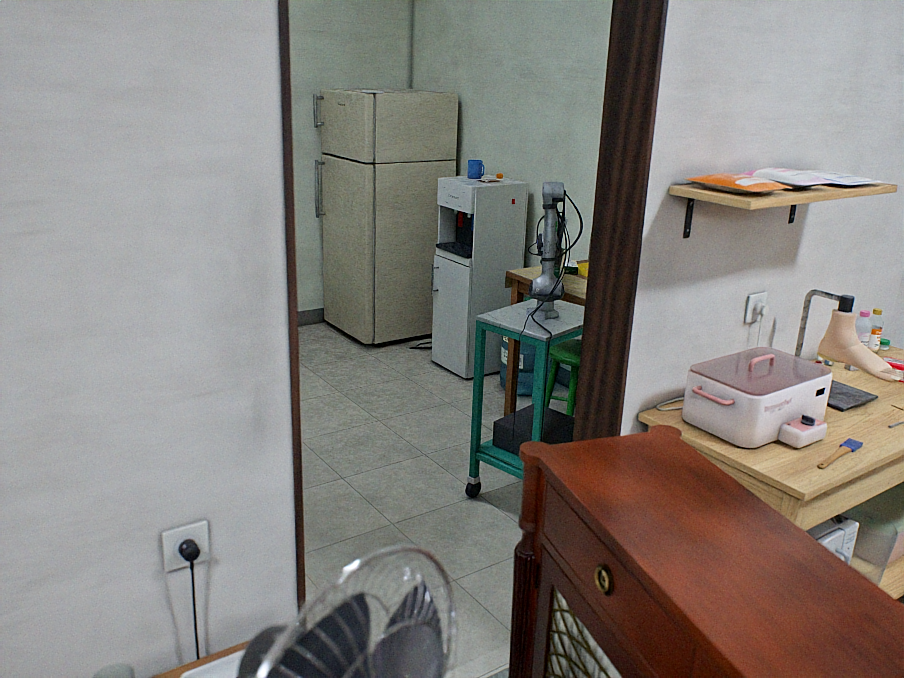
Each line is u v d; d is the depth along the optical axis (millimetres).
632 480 1491
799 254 2424
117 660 1502
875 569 2475
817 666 1042
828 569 1246
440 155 4617
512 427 3063
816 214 2416
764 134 2164
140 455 1415
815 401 2093
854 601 1173
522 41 4153
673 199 2028
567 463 1545
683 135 1982
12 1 1120
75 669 1459
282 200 1431
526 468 1599
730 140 2090
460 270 4199
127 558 1456
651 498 1431
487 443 3152
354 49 4780
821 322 2610
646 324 2106
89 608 1441
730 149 2100
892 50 2400
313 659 761
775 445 2022
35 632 1397
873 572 2460
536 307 2983
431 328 4935
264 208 1416
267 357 1502
